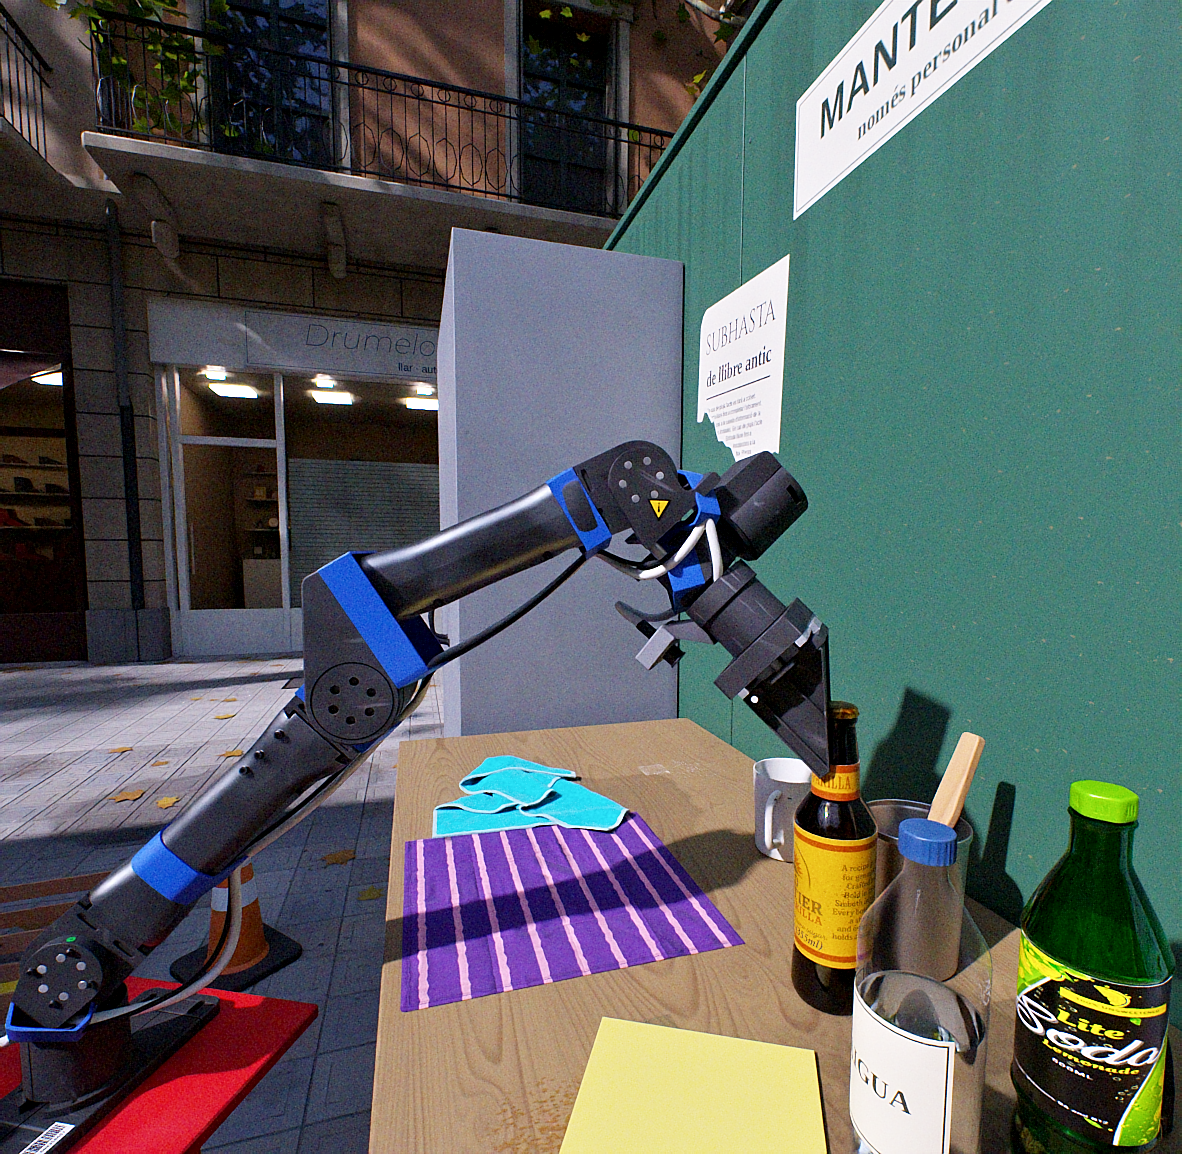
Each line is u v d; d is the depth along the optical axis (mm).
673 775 979
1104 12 508
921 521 702
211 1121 447
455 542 453
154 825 2791
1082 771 537
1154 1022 300
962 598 651
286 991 1761
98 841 2639
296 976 1822
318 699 431
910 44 701
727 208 1110
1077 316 533
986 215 615
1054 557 557
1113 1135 304
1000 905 616
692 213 1246
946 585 670
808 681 469
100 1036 453
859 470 797
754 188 1023
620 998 496
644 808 855
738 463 518
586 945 560
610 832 781
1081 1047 308
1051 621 561
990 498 617
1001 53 596
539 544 462
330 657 430
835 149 827
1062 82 541
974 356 631
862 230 782
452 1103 402
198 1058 500
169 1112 453
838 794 474
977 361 628
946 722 674
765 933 581
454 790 914
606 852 729
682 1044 446
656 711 1345
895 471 738
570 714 1289
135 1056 482
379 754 3752
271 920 2092
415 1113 395
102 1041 455
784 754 974
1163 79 469
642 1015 478
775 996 499
